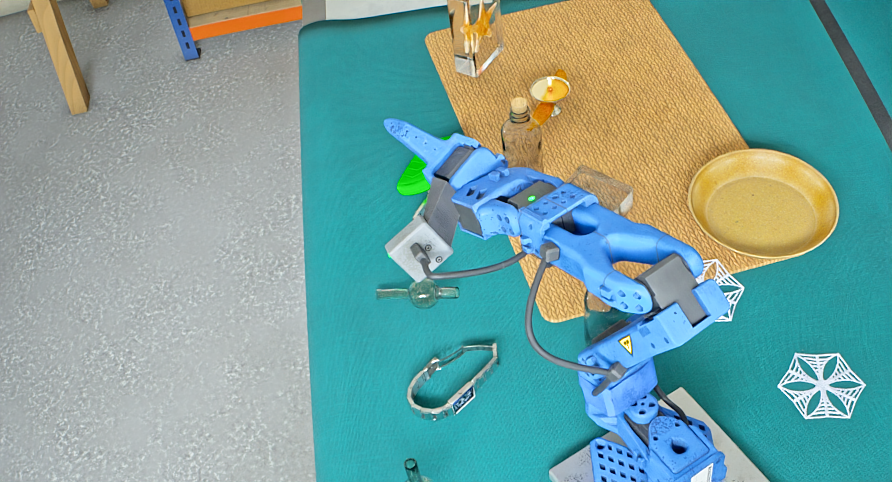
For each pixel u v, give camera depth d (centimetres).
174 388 198.8
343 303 96.3
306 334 203.8
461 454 88.6
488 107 109.3
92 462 191.2
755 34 115.0
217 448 191.6
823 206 99.1
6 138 239.9
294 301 208.1
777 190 101.4
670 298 65.1
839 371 91.5
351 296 96.8
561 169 104.2
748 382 91.2
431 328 95.3
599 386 75.1
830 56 111.6
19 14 267.7
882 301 95.1
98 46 256.1
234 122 236.3
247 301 208.7
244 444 191.8
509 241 100.2
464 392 89.6
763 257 94.4
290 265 212.9
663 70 111.5
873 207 101.1
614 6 117.7
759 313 94.9
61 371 202.3
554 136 106.7
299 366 200.0
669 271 65.1
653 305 65.8
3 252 220.0
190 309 208.4
